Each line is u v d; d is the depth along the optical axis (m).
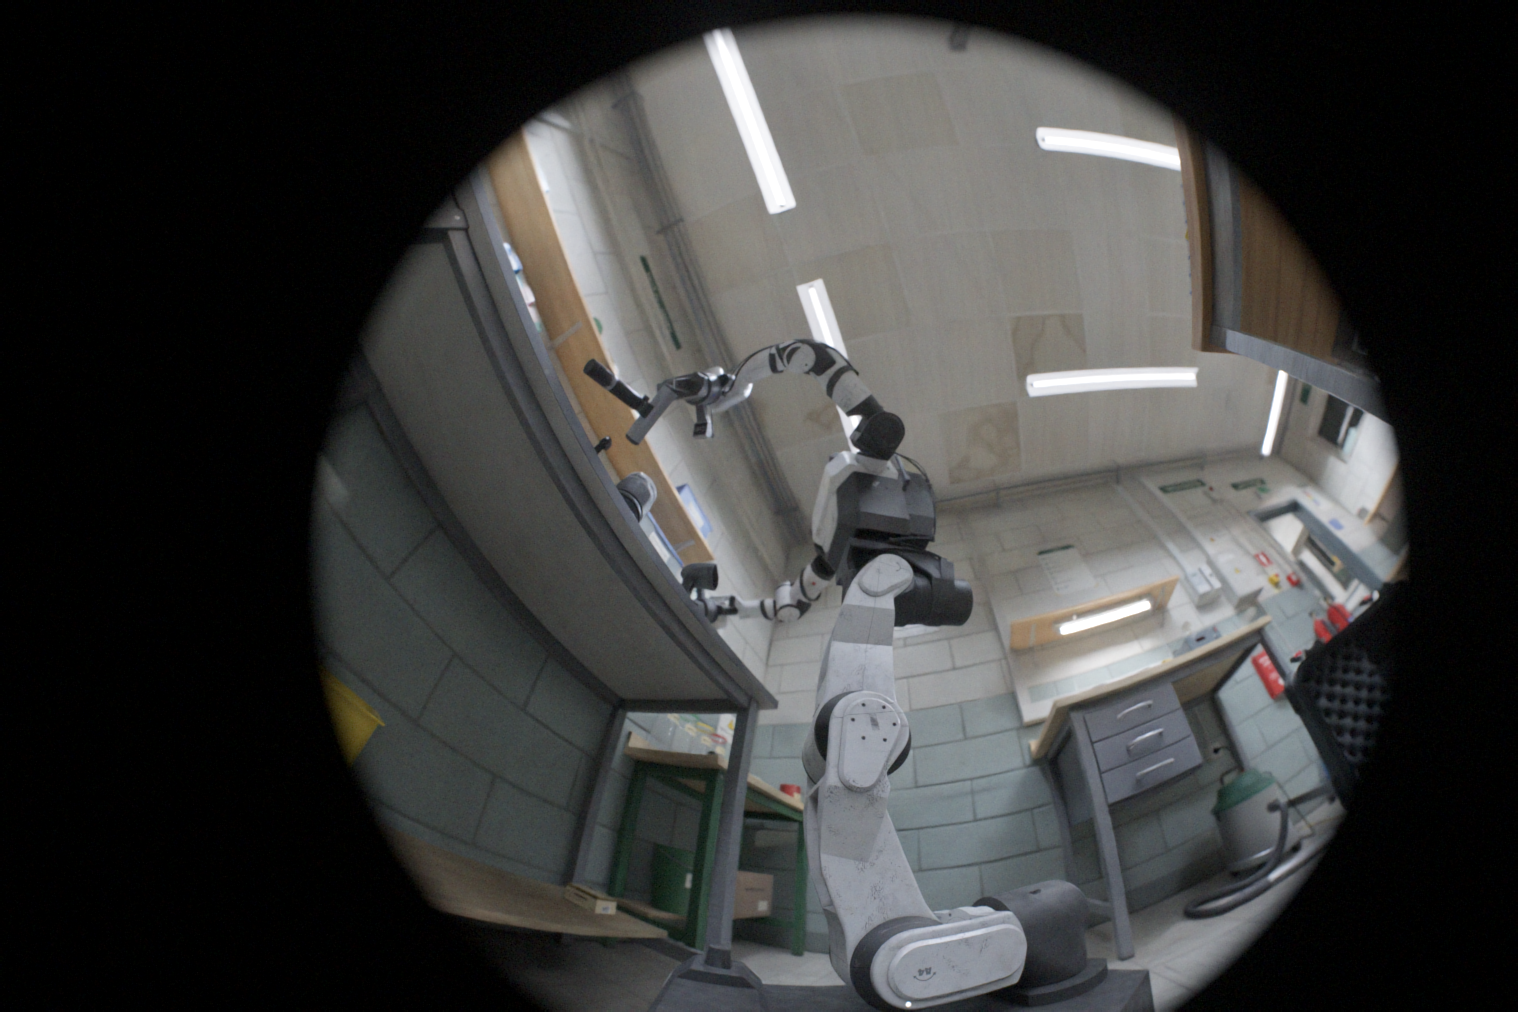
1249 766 0.791
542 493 0.497
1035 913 0.295
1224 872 0.554
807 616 2.492
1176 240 1.199
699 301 1.747
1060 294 1.726
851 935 0.267
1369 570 0.879
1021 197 1.301
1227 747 0.878
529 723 0.653
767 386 2.264
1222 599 1.498
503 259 0.226
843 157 1.205
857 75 0.771
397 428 0.321
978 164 1.182
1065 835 1.019
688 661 0.816
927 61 0.671
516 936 0.274
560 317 0.787
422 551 0.428
